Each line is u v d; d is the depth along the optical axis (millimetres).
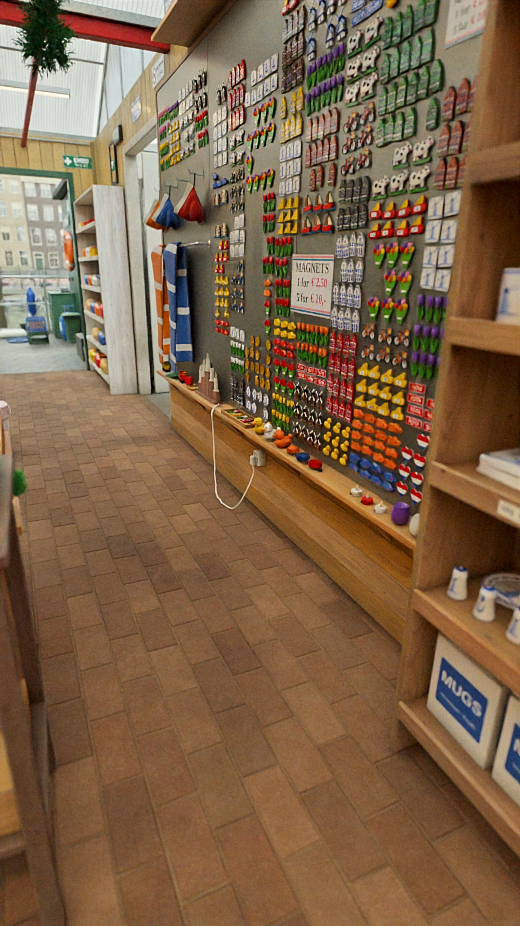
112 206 4585
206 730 1398
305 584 2057
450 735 1198
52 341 8809
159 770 1285
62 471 3171
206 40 2513
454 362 997
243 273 2490
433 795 1232
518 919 997
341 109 1645
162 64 3188
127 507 2702
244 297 2517
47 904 924
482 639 1004
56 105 5137
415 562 1157
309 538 2223
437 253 1355
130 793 1227
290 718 1443
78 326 8612
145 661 1641
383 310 1582
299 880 1056
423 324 1445
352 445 1822
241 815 1181
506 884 1054
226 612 1882
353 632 1787
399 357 1548
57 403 4765
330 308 1849
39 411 4490
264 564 2193
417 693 1297
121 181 4639
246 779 1265
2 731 776
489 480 996
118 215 4628
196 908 1007
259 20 2032
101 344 5345
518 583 1198
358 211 1630
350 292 1717
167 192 3404
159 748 1344
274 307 2246
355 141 1604
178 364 3715
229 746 1352
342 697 1512
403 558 1655
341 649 1706
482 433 1092
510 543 1255
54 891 920
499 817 1014
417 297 1452
